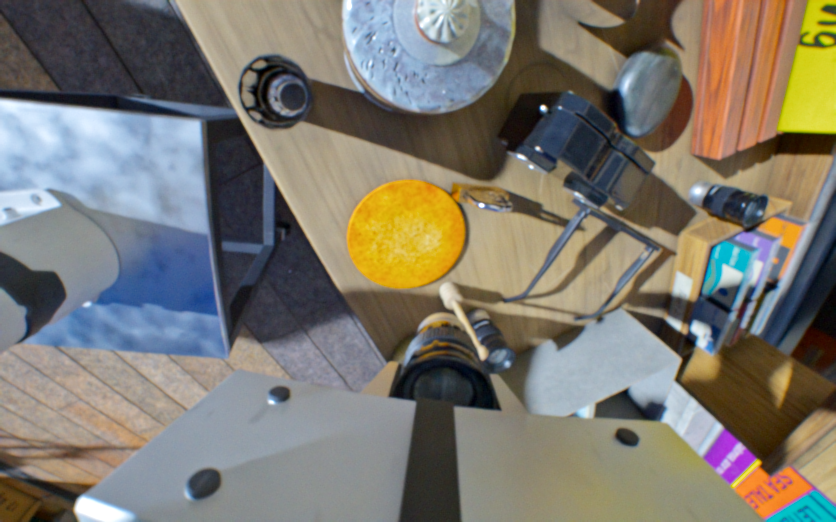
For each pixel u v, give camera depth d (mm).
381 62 149
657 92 244
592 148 195
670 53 230
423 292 347
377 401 81
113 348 448
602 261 376
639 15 234
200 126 323
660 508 51
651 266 401
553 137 193
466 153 276
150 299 419
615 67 255
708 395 431
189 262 404
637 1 179
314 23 202
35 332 278
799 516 993
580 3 204
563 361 396
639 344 372
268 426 65
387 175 274
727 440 1282
